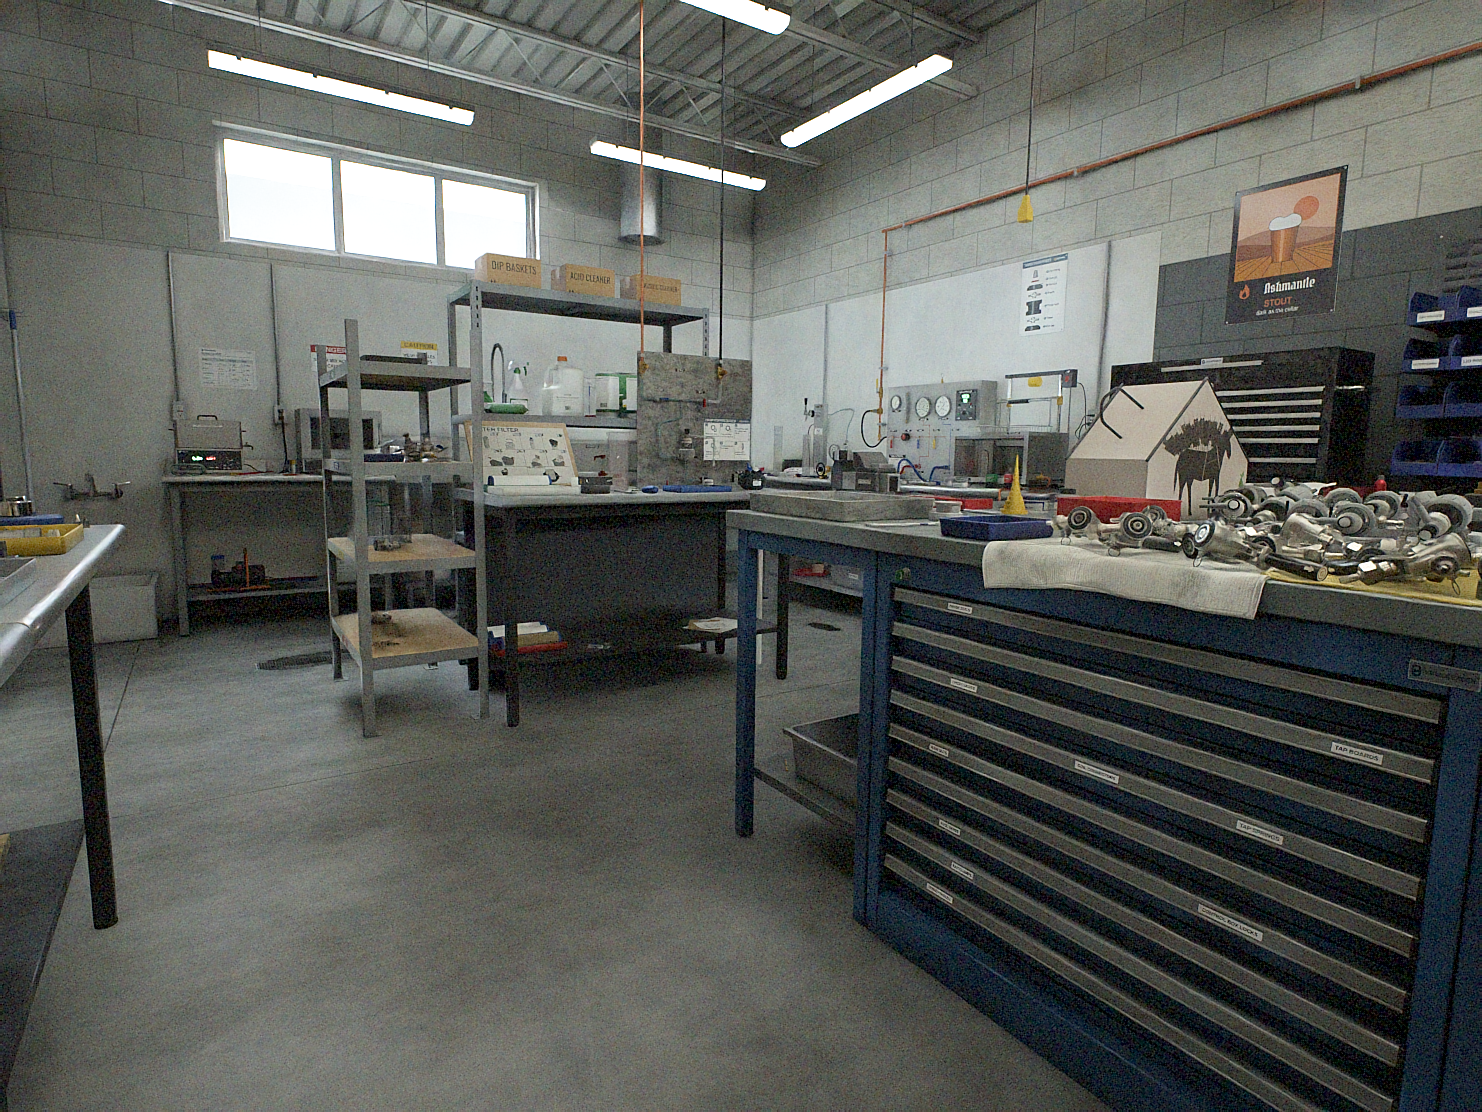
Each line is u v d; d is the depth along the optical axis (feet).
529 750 9.624
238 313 16.568
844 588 17.392
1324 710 3.594
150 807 7.983
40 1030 4.945
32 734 9.920
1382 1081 3.490
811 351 21.131
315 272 17.234
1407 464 9.994
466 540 11.659
